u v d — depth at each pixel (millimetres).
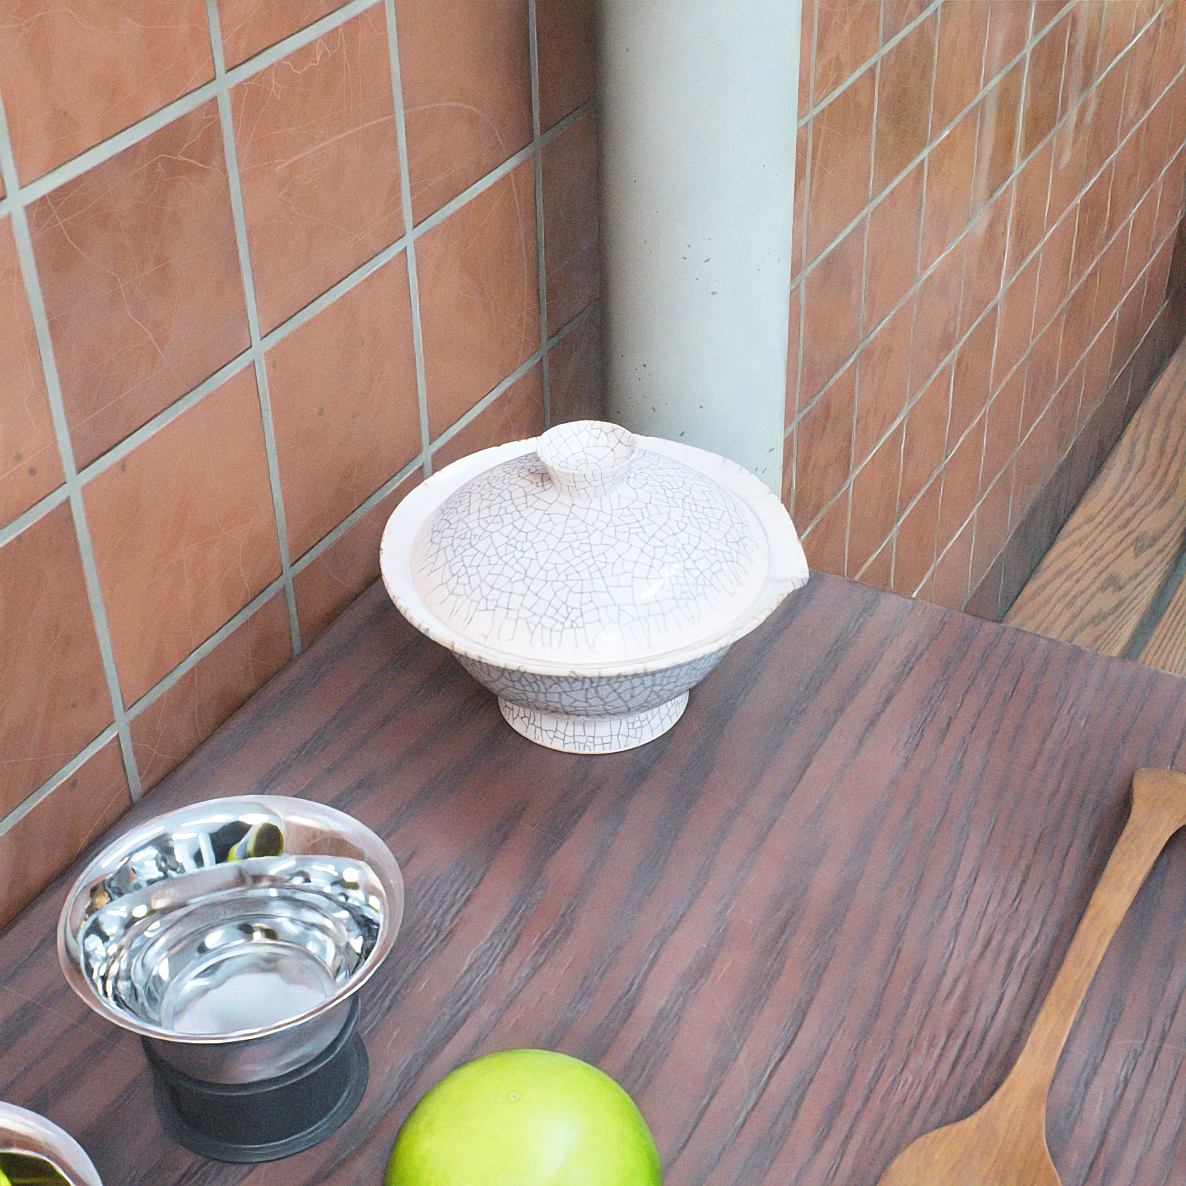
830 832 539
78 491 499
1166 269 1625
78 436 493
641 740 567
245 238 531
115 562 519
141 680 544
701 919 514
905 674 593
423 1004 492
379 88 566
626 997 493
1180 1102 466
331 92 547
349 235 573
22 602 491
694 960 503
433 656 603
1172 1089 469
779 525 566
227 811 470
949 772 558
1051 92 1181
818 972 499
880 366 1037
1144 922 511
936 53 980
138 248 493
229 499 557
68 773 526
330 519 606
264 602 586
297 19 525
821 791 552
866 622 613
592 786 555
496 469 566
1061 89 1198
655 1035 484
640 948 506
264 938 475
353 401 599
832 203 910
